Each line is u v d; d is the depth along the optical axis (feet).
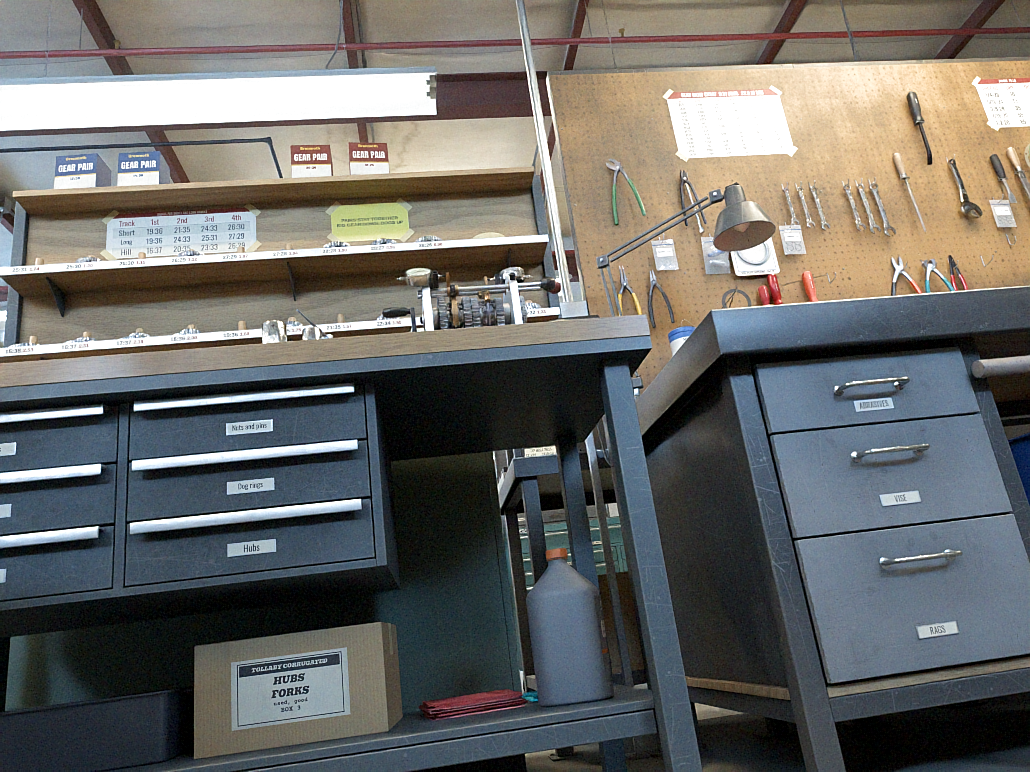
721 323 4.840
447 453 6.654
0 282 24.465
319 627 6.352
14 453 4.324
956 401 5.021
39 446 4.354
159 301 6.844
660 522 6.873
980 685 4.507
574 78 9.049
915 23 18.546
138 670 6.108
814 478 4.745
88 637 6.147
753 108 9.180
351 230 7.265
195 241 7.062
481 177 7.322
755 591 5.004
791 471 4.745
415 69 13.024
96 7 15.161
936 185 9.098
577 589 4.854
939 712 7.135
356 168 7.154
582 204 8.503
